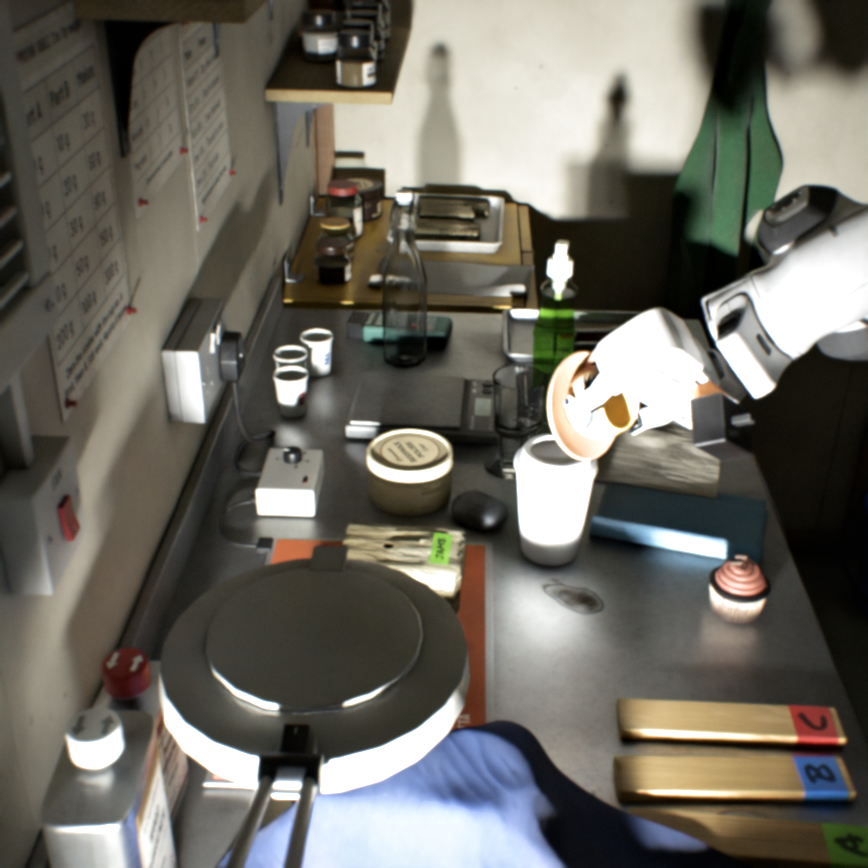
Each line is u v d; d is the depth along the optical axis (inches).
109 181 40.26
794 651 46.82
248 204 65.96
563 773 38.42
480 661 45.42
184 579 50.05
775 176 92.95
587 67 90.32
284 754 23.89
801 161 93.72
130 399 43.78
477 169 94.64
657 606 49.16
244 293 65.56
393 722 25.27
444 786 35.65
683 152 93.56
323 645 26.56
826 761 40.84
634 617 48.48
